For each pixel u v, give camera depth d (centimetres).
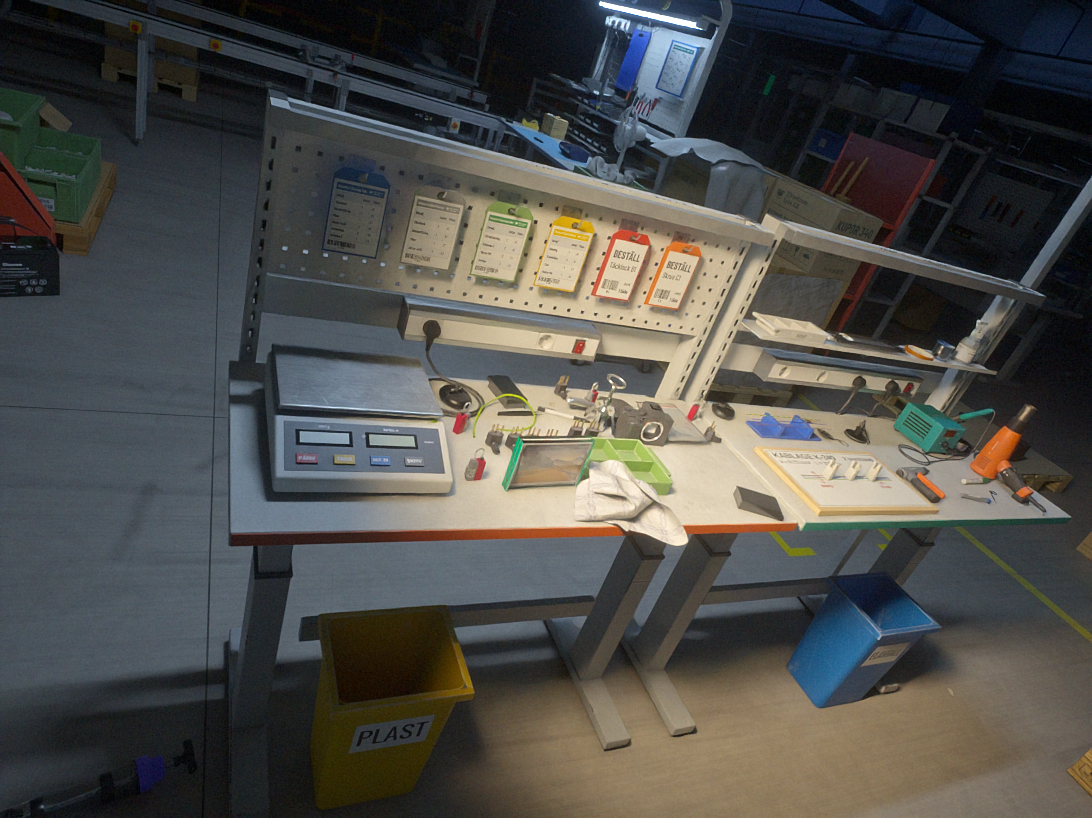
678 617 204.6
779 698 231.2
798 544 320.5
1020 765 240.0
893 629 213.3
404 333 149.4
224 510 225.4
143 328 303.5
